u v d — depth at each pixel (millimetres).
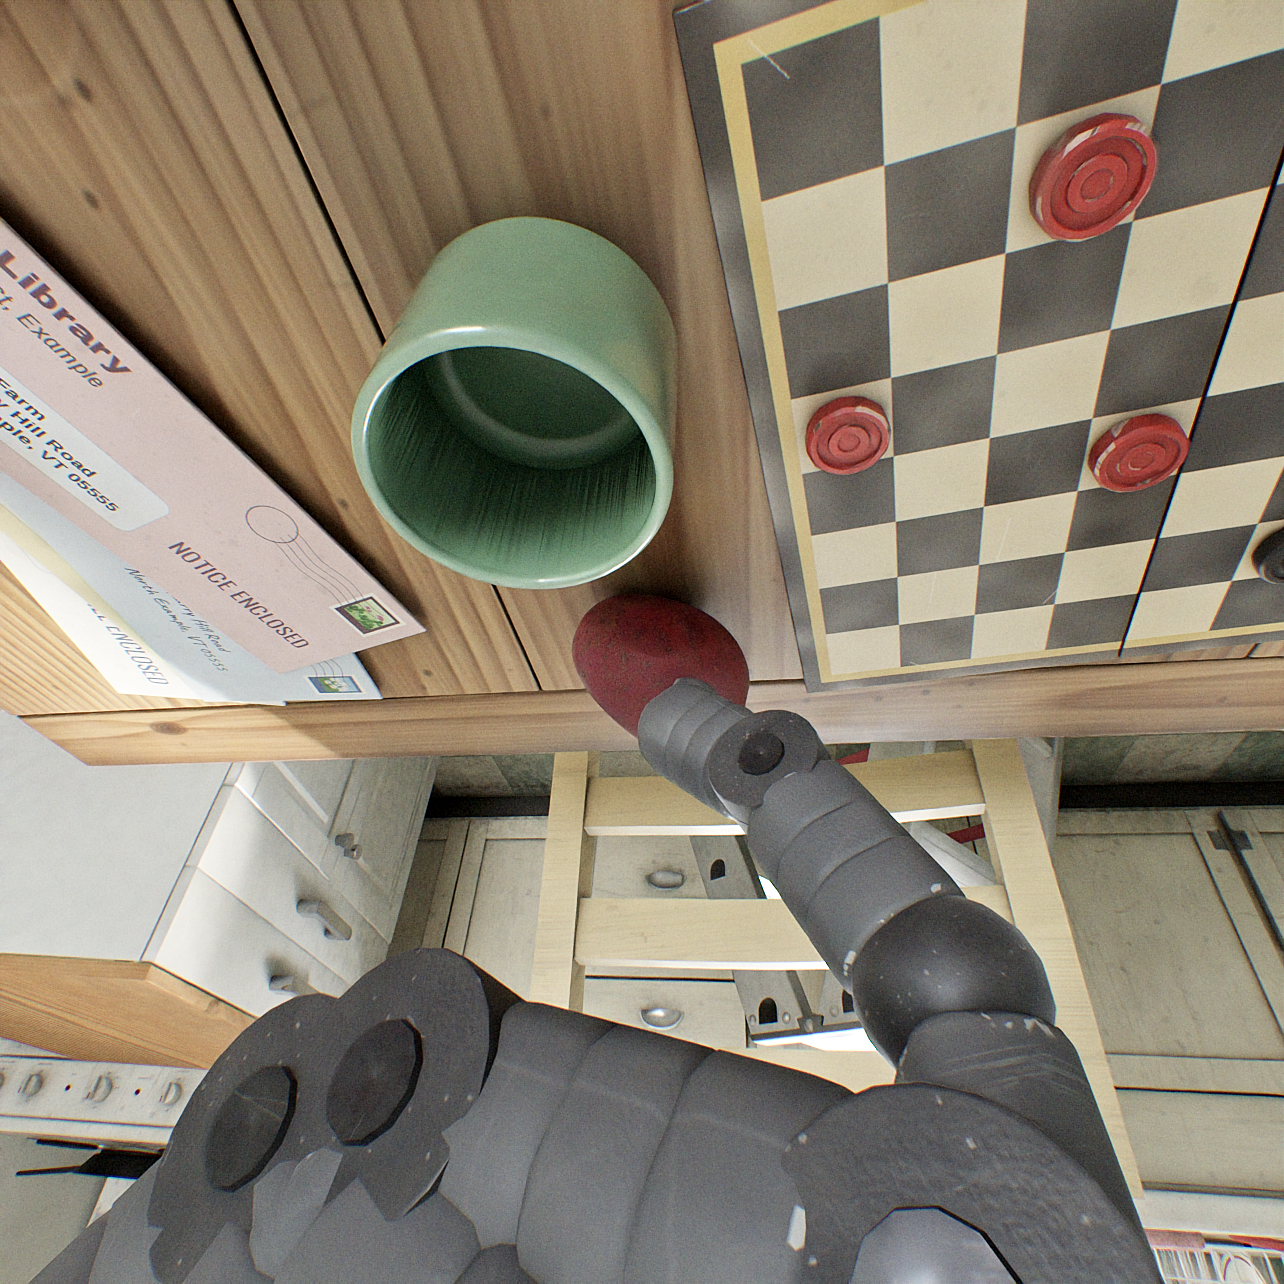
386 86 201
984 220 213
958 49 183
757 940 584
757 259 225
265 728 477
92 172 223
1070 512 292
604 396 256
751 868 1170
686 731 111
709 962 583
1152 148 189
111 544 337
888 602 339
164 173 222
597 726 447
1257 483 275
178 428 284
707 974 1686
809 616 350
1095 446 265
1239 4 173
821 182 208
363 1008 52
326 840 1366
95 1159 1918
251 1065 53
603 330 184
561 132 206
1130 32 178
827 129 198
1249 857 1643
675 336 231
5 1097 1734
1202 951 1550
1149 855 1690
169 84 204
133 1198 51
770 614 357
